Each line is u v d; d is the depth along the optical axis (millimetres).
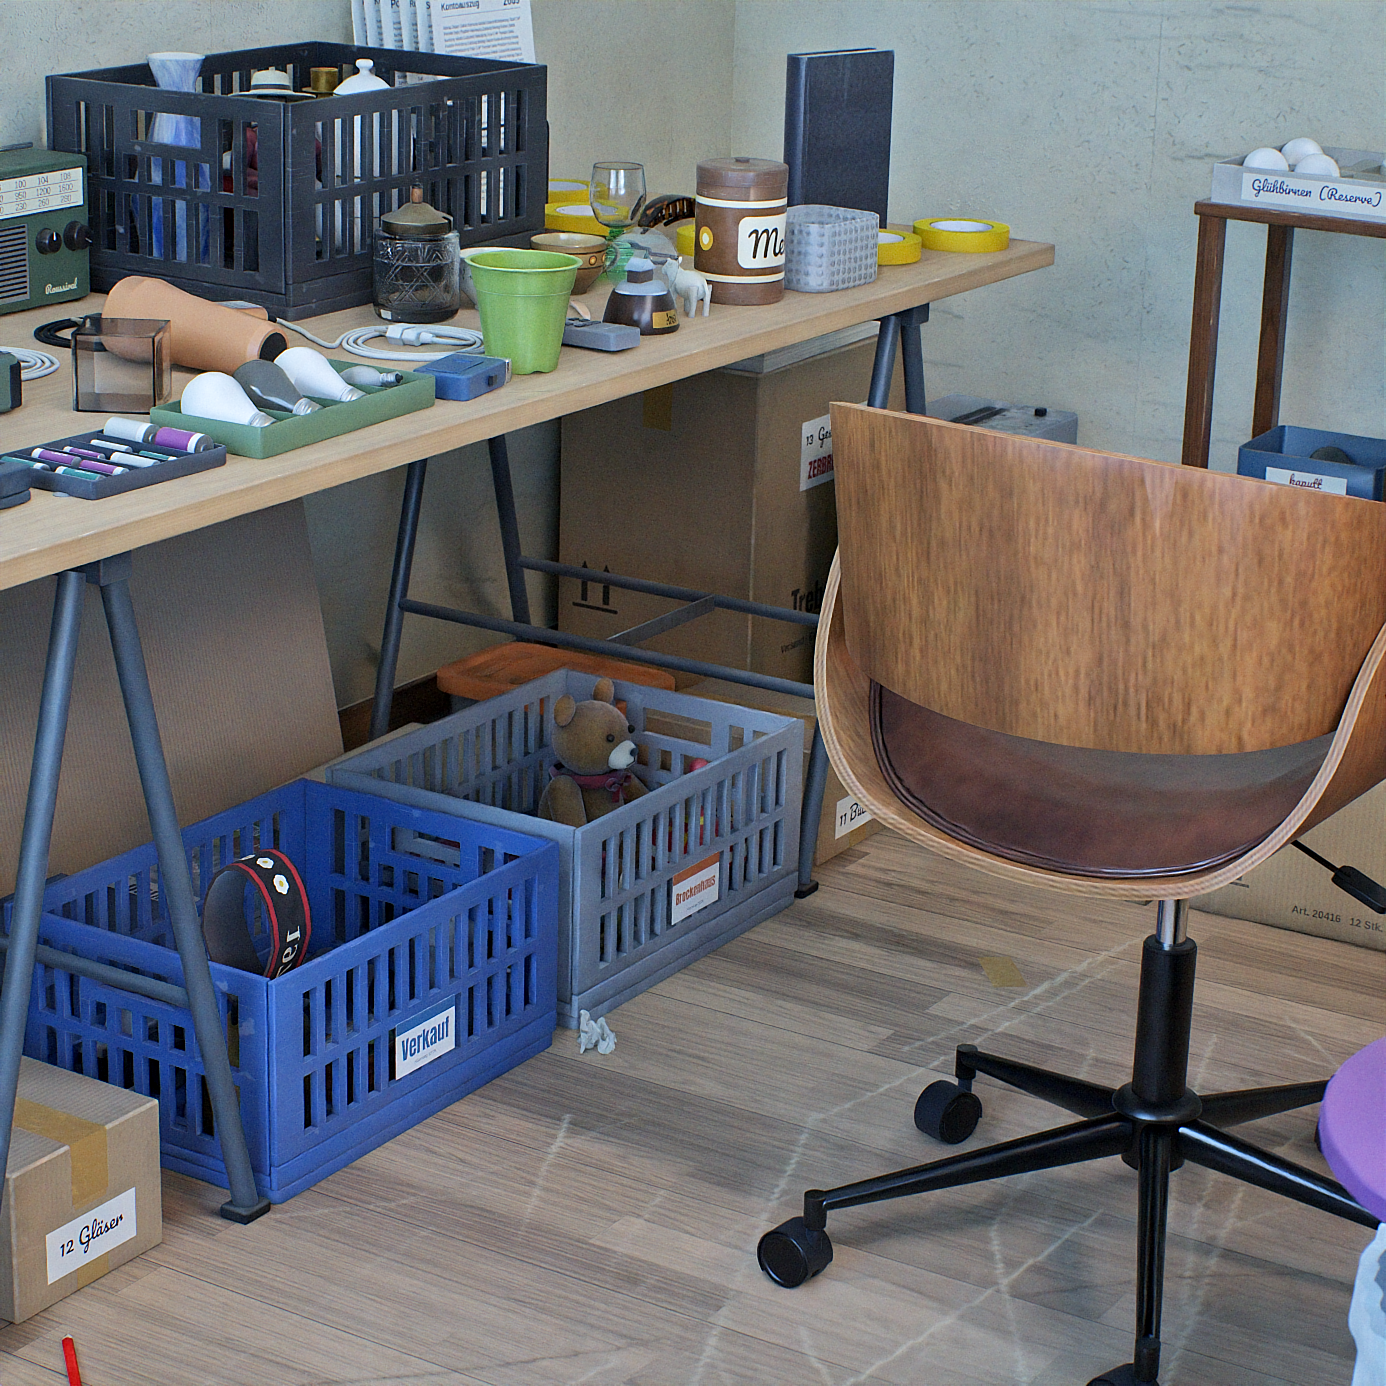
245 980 3081
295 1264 3023
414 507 4256
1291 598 2514
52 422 3003
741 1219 3138
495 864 3495
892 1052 3527
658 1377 2843
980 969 3759
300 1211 3126
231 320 3180
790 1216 3147
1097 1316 2971
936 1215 3158
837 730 2814
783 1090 3425
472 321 3510
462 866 3521
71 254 3529
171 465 2802
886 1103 3401
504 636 4730
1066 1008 3656
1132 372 4746
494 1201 3159
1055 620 2558
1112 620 2537
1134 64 4625
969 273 3905
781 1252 3001
